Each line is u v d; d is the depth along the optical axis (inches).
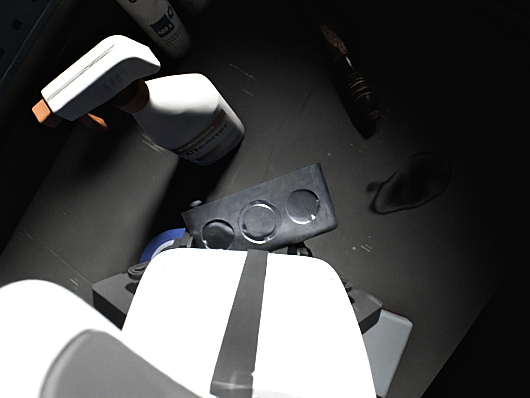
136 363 1.97
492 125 17.56
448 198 17.76
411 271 17.88
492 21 17.75
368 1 18.83
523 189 17.19
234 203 8.59
